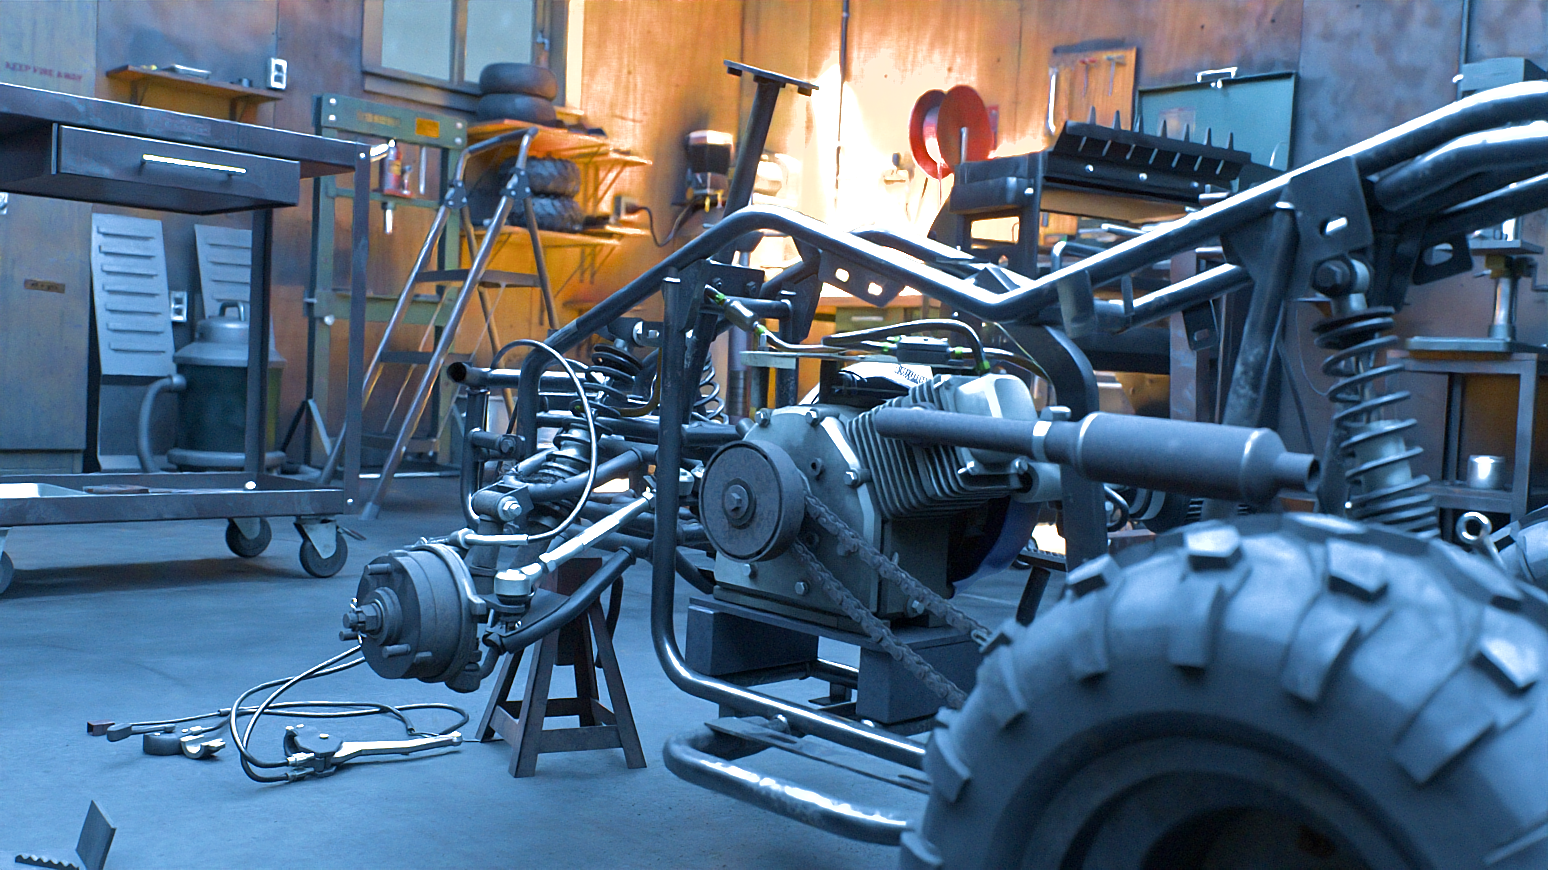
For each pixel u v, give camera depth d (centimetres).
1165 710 60.3
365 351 572.9
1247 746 59.0
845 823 93.0
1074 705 63.2
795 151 684.9
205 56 519.0
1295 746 56.4
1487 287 466.0
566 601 136.4
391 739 165.4
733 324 150.2
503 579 128.1
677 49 680.4
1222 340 479.1
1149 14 552.5
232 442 471.0
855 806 93.6
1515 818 50.9
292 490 300.5
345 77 558.9
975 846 67.0
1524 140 79.0
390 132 539.7
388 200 542.3
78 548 308.6
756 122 135.7
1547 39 453.7
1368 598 56.6
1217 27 532.6
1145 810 65.8
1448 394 471.0
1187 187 369.0
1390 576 59.0
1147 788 65.2
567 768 157.0
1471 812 51.7
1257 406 92.3
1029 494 118.5
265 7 533.9
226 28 523.9
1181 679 59.5
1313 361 506.6
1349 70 497.9
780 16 692.2
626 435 144.3
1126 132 348.3
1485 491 414.3
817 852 133.0
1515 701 52.9
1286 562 60.5
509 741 157.7
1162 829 65.9
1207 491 88.1
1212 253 290.2
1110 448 92.1
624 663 214.9
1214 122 531.5
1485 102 82.9
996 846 66.5
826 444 122.1
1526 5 458.0
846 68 662.2
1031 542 351.6
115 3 495.4
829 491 121.9
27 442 442.3
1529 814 50.8
